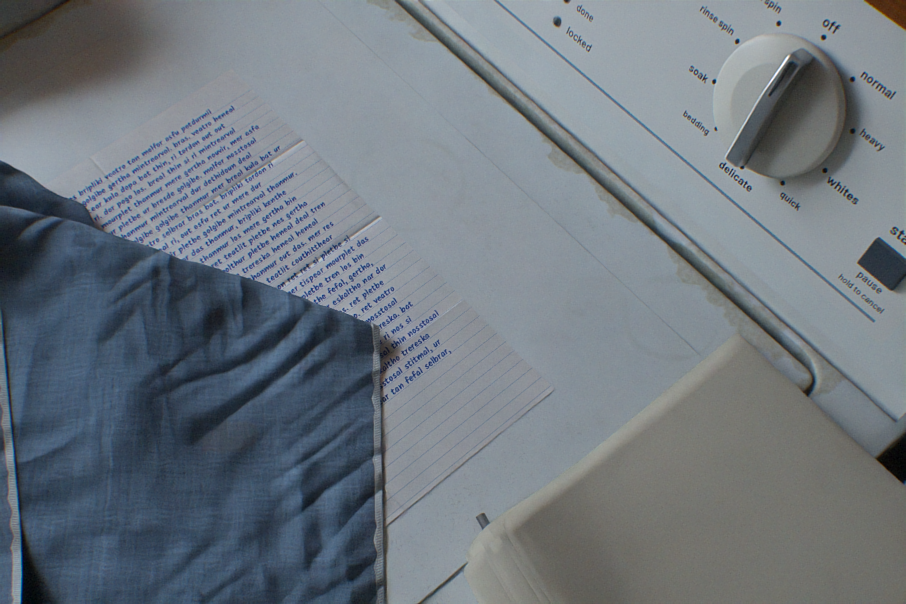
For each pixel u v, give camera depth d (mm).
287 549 618
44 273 689
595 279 699
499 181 734
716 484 619
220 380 665
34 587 610
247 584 609
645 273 702
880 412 658
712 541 602
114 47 790
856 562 598
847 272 644
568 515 601
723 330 683
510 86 775
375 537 621
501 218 721
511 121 759
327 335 673
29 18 809
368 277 701
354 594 606
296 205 726
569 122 749
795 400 646
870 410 659
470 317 687
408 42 792
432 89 772
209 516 627
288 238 715
